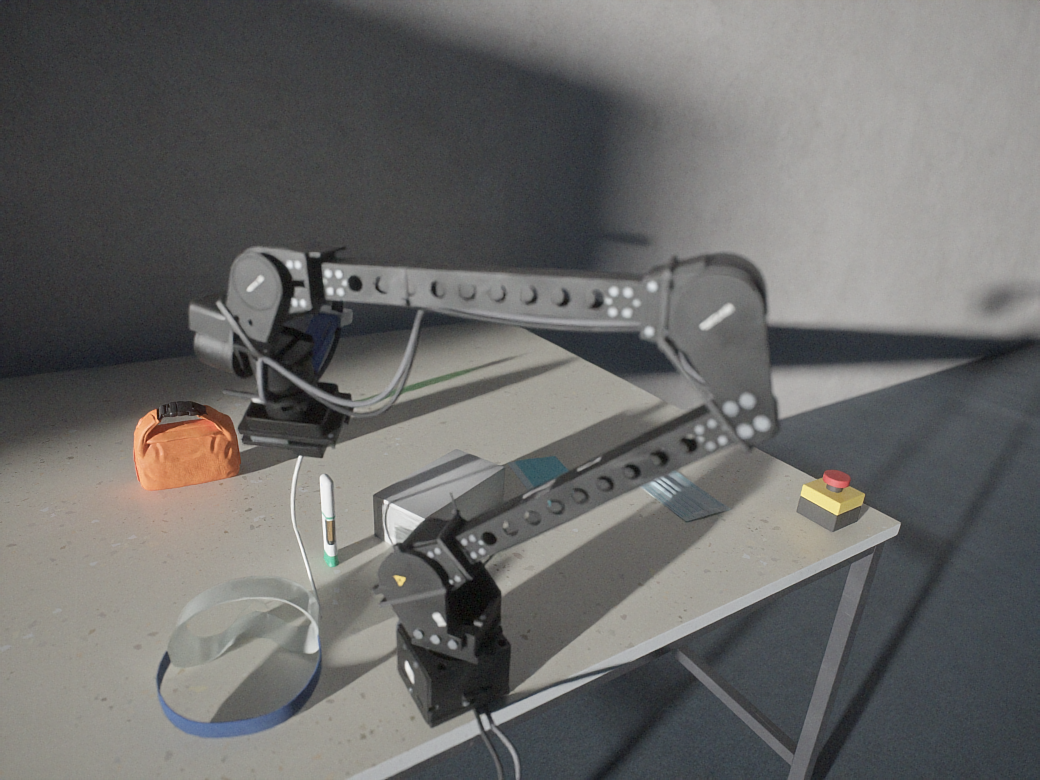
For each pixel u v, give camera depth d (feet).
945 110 10.624
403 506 3.012
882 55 9.273
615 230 7.710
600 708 5.383
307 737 2.139
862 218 10.398
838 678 3.924
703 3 7.272
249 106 5.209
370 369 5.287
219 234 5.411
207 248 5.398
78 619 2.579
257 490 3.519
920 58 9.780
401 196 6.147
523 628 2.649
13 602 2.649
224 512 3.312
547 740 5.079
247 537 3.127
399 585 2.129
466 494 3.164
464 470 3.349
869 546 3.415
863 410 11.637
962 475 9.510
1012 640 6.360
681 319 1.528
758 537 3.331
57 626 2.539
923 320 12.727
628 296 1.637
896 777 4.925
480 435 4.266
